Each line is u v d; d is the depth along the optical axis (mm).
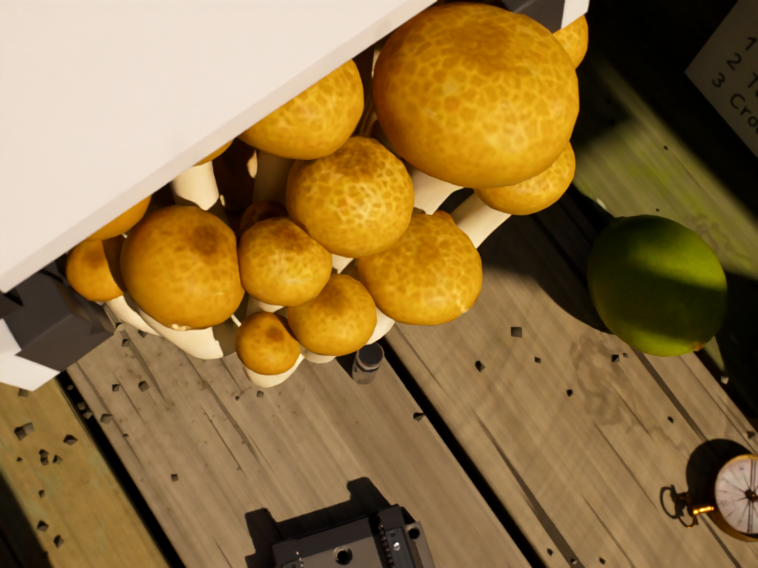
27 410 420
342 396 439
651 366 464
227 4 74
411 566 399
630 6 529
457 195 483
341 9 84
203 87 81
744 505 437
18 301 97
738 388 466
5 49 64
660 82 523
